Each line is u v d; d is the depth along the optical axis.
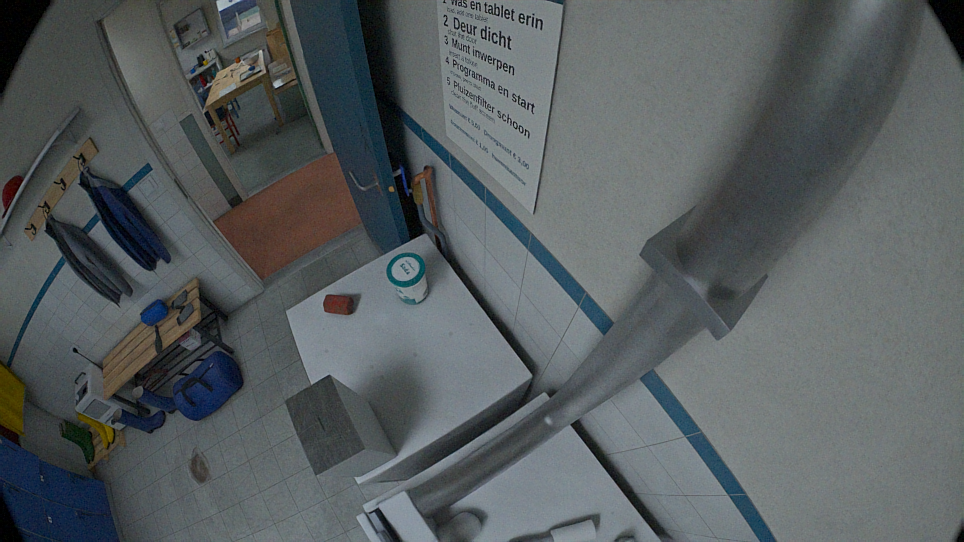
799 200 0.125
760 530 0.331
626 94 0.274
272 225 2.272
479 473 0.665
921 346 0.085
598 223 0.425
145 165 0.862
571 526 0.639
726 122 0.202
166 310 1.326
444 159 0.762
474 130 0.562
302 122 3.103
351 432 0.550
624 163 0.331
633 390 0.543
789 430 0.255
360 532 1.280
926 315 0.078
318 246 2.155
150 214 1.033
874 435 0.137
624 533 0.647
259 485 1.337
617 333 0.368
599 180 0.381
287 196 2.440
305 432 0.542
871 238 0.121
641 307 0.307
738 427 0.338
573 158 0.399
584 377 0.497
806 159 0.106
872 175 0.103
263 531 1.201
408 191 0.829
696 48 0.182
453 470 0.675
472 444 0.775
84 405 0.868
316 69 0.957
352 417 0.584
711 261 0.202
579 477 0.730
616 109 0.297
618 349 0.370
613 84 0.280
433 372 0.869
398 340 0.913
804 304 0.204
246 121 3.316
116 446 1.204
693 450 0.447
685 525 0.568
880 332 0.129
